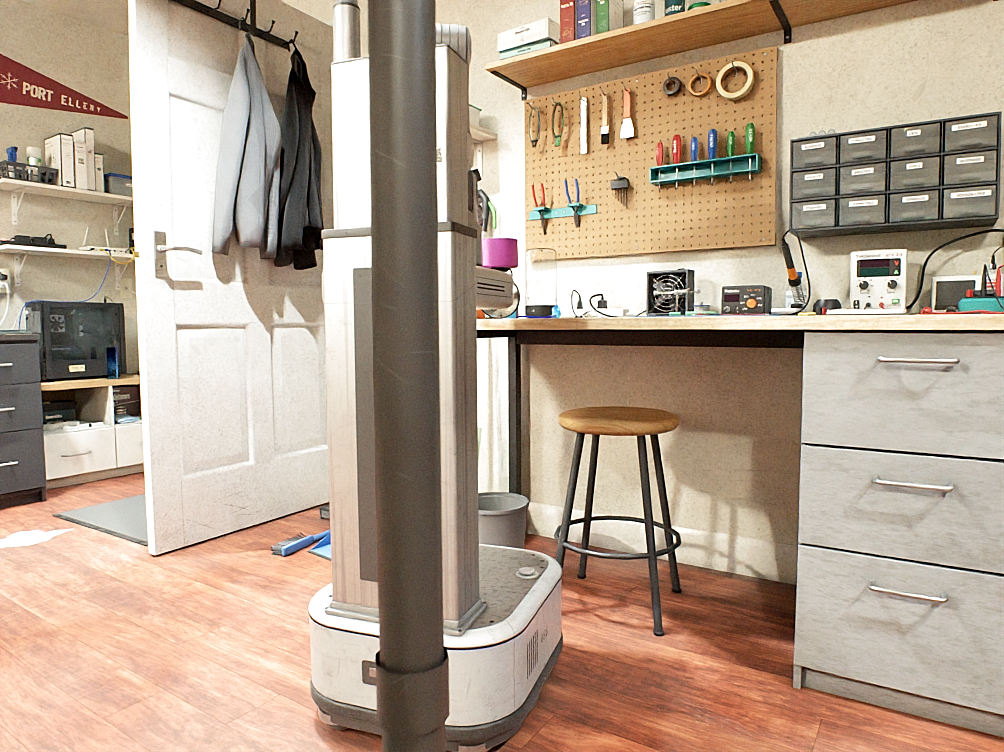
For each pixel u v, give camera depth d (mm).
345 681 1160
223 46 2307
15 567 2050
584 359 2247
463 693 1092
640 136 2062
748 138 1845
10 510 2695
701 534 2050
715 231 1953
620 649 1533
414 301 193
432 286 197
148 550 2219
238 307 2396
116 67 3602
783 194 1866
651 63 2054
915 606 1209
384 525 199
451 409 1081
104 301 3450
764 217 1874
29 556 2151
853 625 1270
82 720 1247
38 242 3232
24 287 3269
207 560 2126
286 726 1237
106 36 3549
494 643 1098
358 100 1117
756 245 1891
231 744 1181
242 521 2437
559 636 1395
